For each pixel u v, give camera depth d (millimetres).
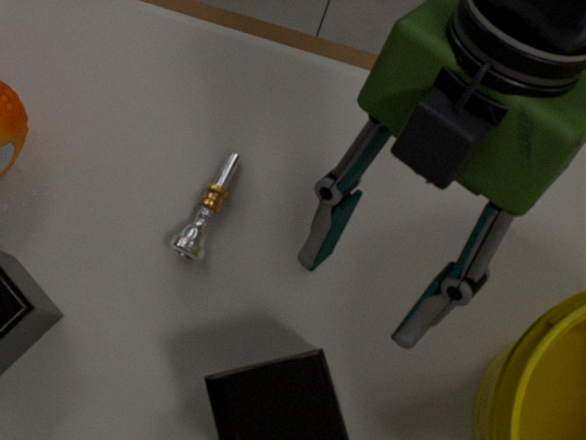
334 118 763
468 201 725
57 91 816
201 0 1671
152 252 759
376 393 697
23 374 750
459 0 464
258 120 775
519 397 500
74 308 758
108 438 724
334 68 775
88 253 769
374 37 1592
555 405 669
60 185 790
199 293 743
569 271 697
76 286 763
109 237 770
